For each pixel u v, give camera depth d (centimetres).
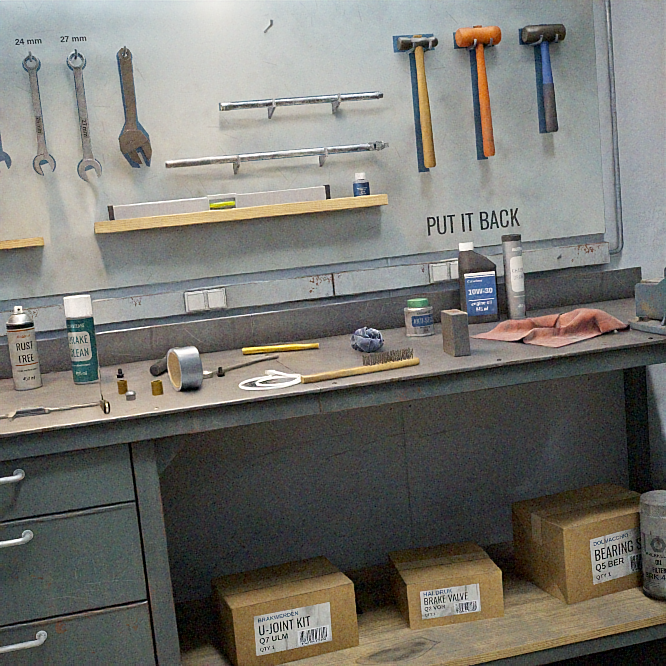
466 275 291.3
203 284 289.0
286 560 304.3
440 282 302.5
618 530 268.3
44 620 215.6
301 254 292.6
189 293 283.1
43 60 269.3
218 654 255.9
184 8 276.9
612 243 319.7
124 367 274.6
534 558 278.4
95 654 219.2
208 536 297.5
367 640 255.9
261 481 299.6
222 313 291.2
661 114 319.0
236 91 282.9
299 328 292.7
